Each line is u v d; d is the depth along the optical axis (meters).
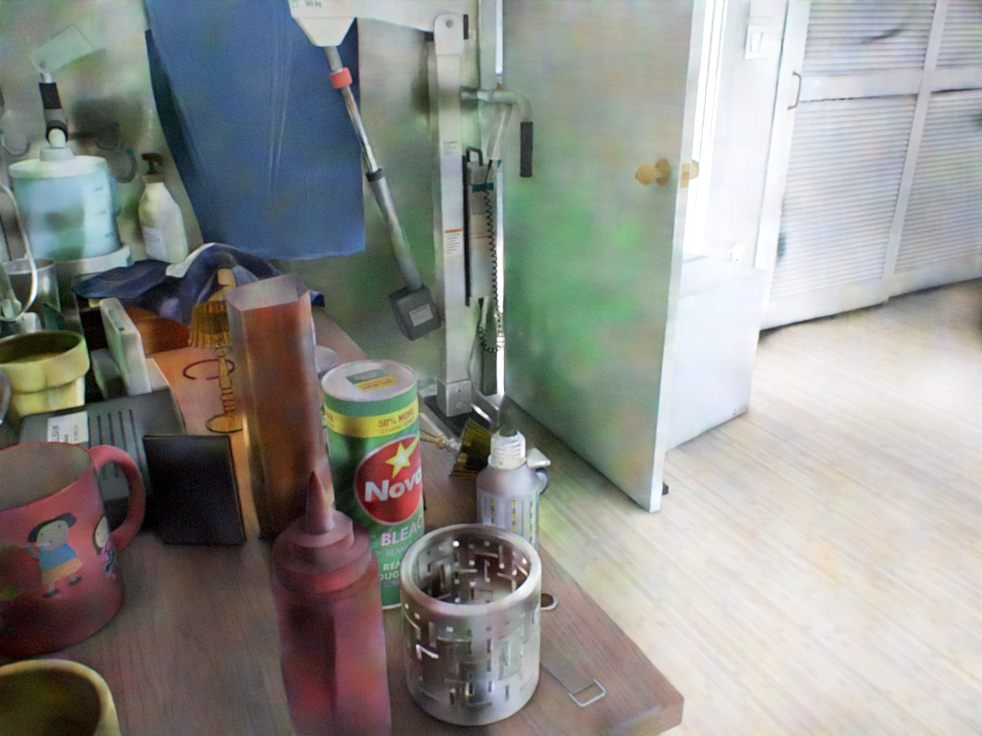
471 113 2.493
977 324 3.558
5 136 1.959
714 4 2.800
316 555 0.377
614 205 2.069
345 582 0.379
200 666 0.543
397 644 0.561
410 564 0.499
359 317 2.569
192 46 1.695
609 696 0.516
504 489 0.598
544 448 2.549
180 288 1.076
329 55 1.850
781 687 1.625
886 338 3.409
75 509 0.536
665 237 1.905
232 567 0.642
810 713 1.563
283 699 0.516
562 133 2.229
